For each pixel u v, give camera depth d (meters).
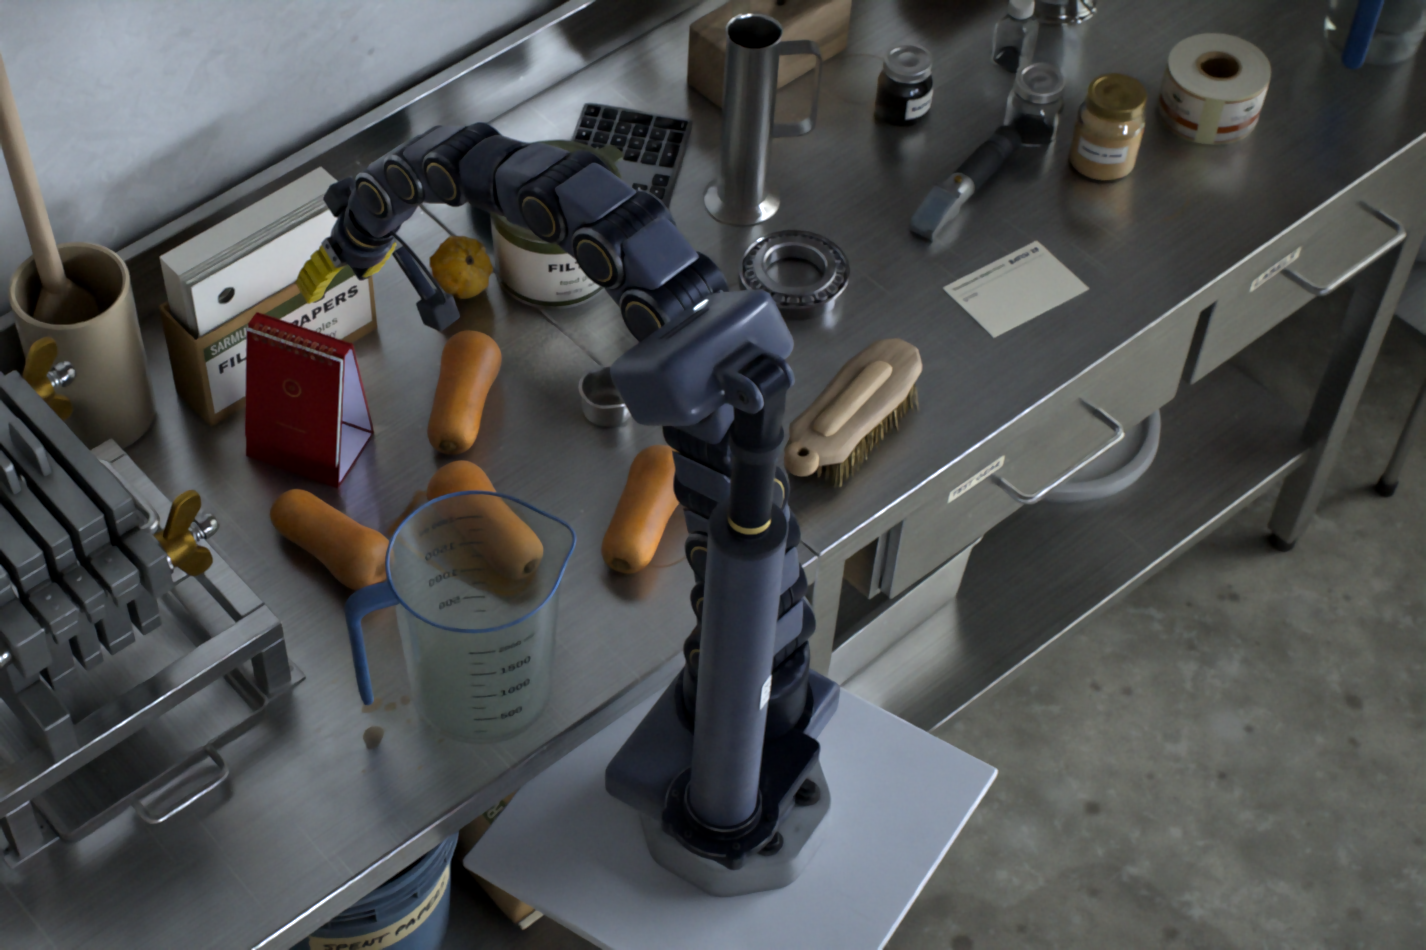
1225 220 2.437
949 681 2.882
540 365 2.359
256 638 2.052
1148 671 3.137
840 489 2.243
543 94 2.606
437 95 2.497
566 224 1.685
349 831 2.037
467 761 2.075
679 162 2.520
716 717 1.739
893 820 2.082
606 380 2.320
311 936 2.519
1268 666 3.132
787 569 1.802
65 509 1.892
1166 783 3.030
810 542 2.206
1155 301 2.372
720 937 2.019
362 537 2.163
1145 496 3.043
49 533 1.878
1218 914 2.911
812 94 2.585
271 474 2.288
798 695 1.890
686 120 2.554
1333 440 3.052
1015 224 2.448
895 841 2.069
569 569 2.200
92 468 1.917
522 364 2.361
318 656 2.153
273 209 2.248
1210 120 2.480
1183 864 2.956
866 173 2.505
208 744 2.072
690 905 2.040
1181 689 3.117
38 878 2.023
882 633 2.863
